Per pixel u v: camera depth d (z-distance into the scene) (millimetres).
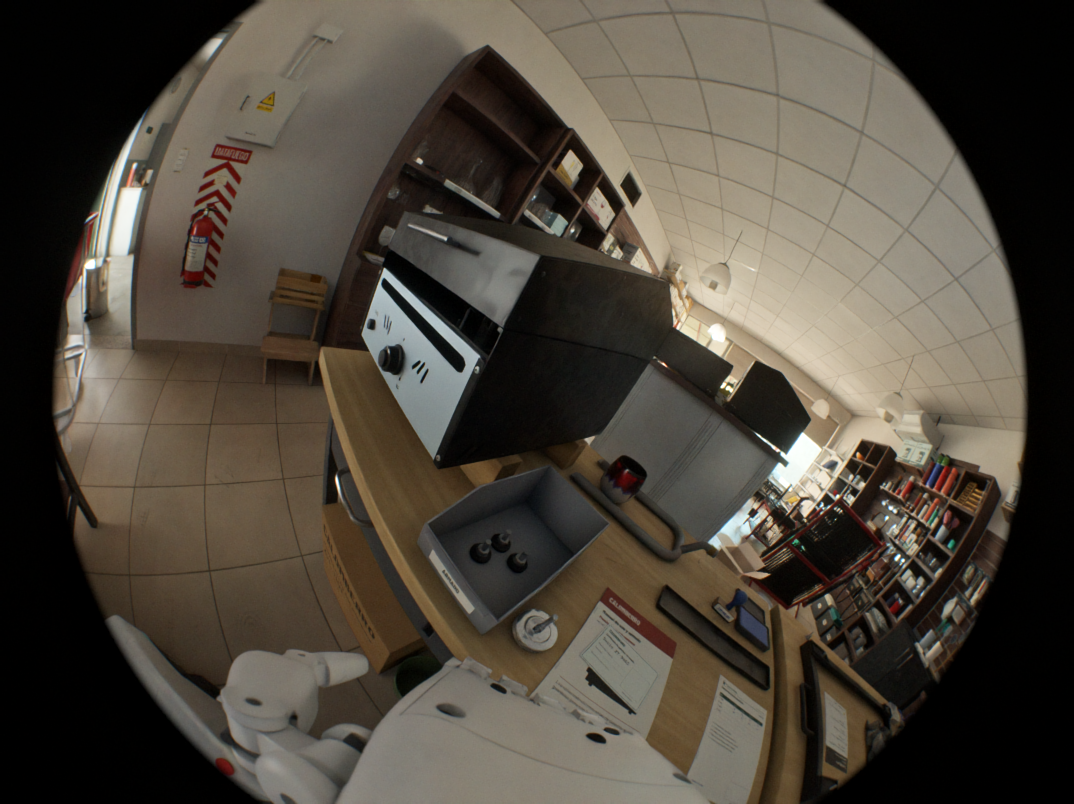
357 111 861
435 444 305
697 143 1632
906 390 1683
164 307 589
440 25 629
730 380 8128
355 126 929
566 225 2236
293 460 1012
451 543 296
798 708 141
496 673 183
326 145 898
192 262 599
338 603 663
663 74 1029
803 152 900
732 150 1436
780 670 246
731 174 1743
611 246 3090
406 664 545
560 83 1423
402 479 341
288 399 1270
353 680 464
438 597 230
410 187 1454
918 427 1373
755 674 240
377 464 336
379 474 325
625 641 266
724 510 1372
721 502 1389
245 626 359
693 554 525
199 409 749
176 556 298
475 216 1939
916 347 1134
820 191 1086
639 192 3049
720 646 294
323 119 761
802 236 1742
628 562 417
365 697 434
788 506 4475
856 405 3593
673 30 565
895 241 723
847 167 671
